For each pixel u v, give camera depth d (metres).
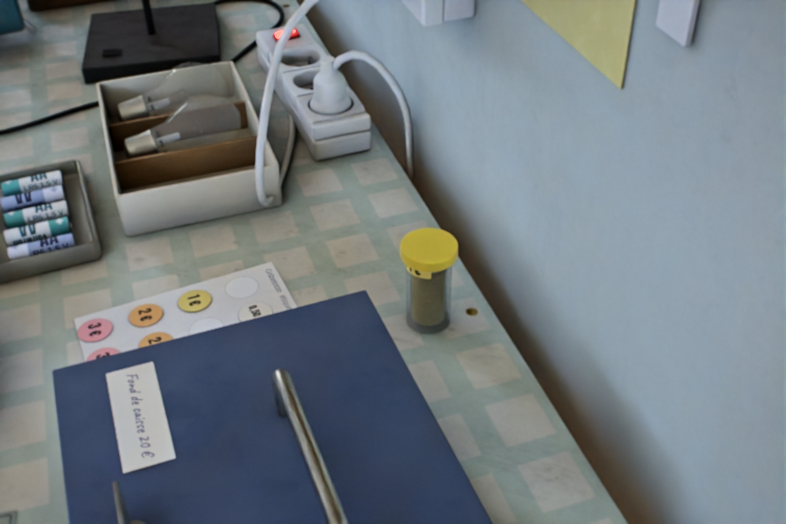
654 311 0.476
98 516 0.409
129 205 0.700
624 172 0.475
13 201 0.731
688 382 0.459
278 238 0.713
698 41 0.390
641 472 0.531
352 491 0.417
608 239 0.508
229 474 0.426
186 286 0.668
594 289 0.539
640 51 0.435
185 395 0.466
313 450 0.393
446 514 0.406
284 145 0.821
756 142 0.368
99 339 0.624
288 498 0.415
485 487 0.524
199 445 0.440
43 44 0.997
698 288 0.432
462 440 0.551
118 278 0.678
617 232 0.496
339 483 0.421
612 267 0.511
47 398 0.585
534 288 0.628
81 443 0.442
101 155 0.814
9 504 0.521
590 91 0.491
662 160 0.438
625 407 0.533
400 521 0.404
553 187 0.563
